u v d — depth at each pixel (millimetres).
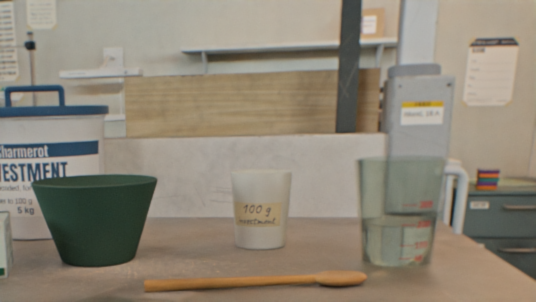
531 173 3181
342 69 1064
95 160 966
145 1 3278
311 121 1168
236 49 3083
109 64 3375
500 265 727
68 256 771
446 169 728
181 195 1136
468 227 2762
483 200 2725
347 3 1038
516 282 655
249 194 823
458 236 896
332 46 3065
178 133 1212
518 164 3194
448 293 623
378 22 2972
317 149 1079
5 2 3389
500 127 3164
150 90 1200
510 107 3134
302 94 1159
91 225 737
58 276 732
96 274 734
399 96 1027
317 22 3175
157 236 957
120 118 3429
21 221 940
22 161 913
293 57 3234
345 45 1054
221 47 3066
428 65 1023
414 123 1033
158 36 3311
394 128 1040
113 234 749
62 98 976
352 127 1085
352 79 1066
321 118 1164
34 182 785
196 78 1181
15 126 899
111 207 729
